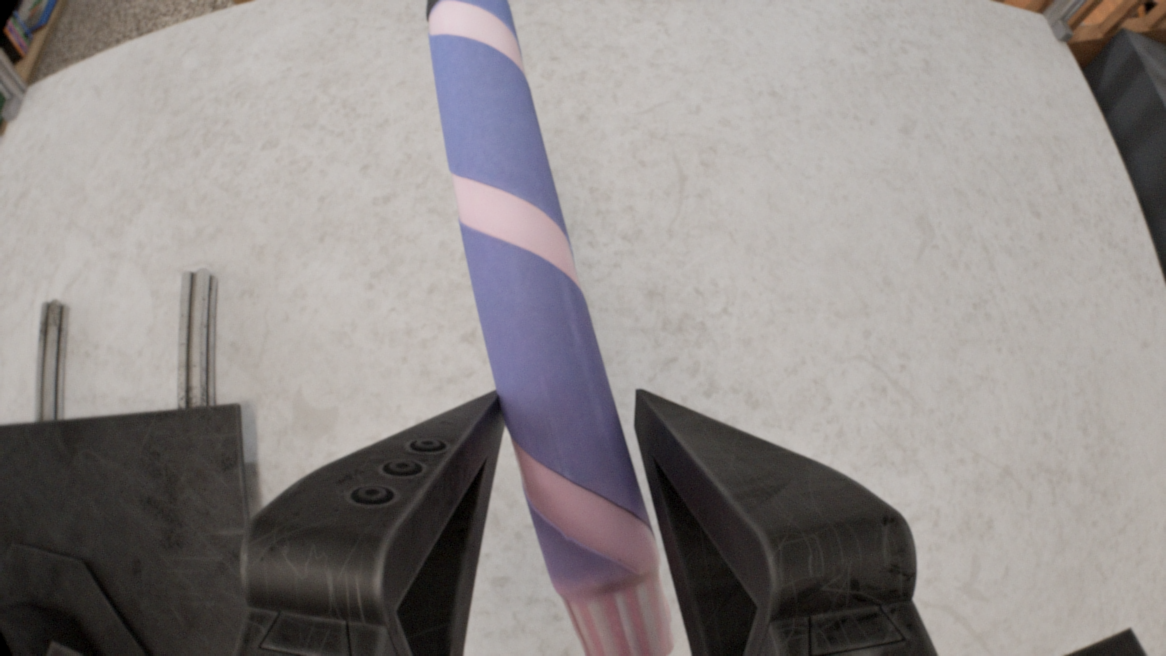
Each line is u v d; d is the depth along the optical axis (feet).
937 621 1.234
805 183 1.458
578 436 0.416
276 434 1.100
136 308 1.090
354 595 0.210
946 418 1.365
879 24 1.675
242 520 0.965
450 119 0.472
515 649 1.082
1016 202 1.587
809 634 0.231
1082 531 1.359
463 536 0.365
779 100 1.514
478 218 0.450
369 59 1.352
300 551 0.212
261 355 1.133
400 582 0.234
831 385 1.334
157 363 1.074
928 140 1.577
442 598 0.331
